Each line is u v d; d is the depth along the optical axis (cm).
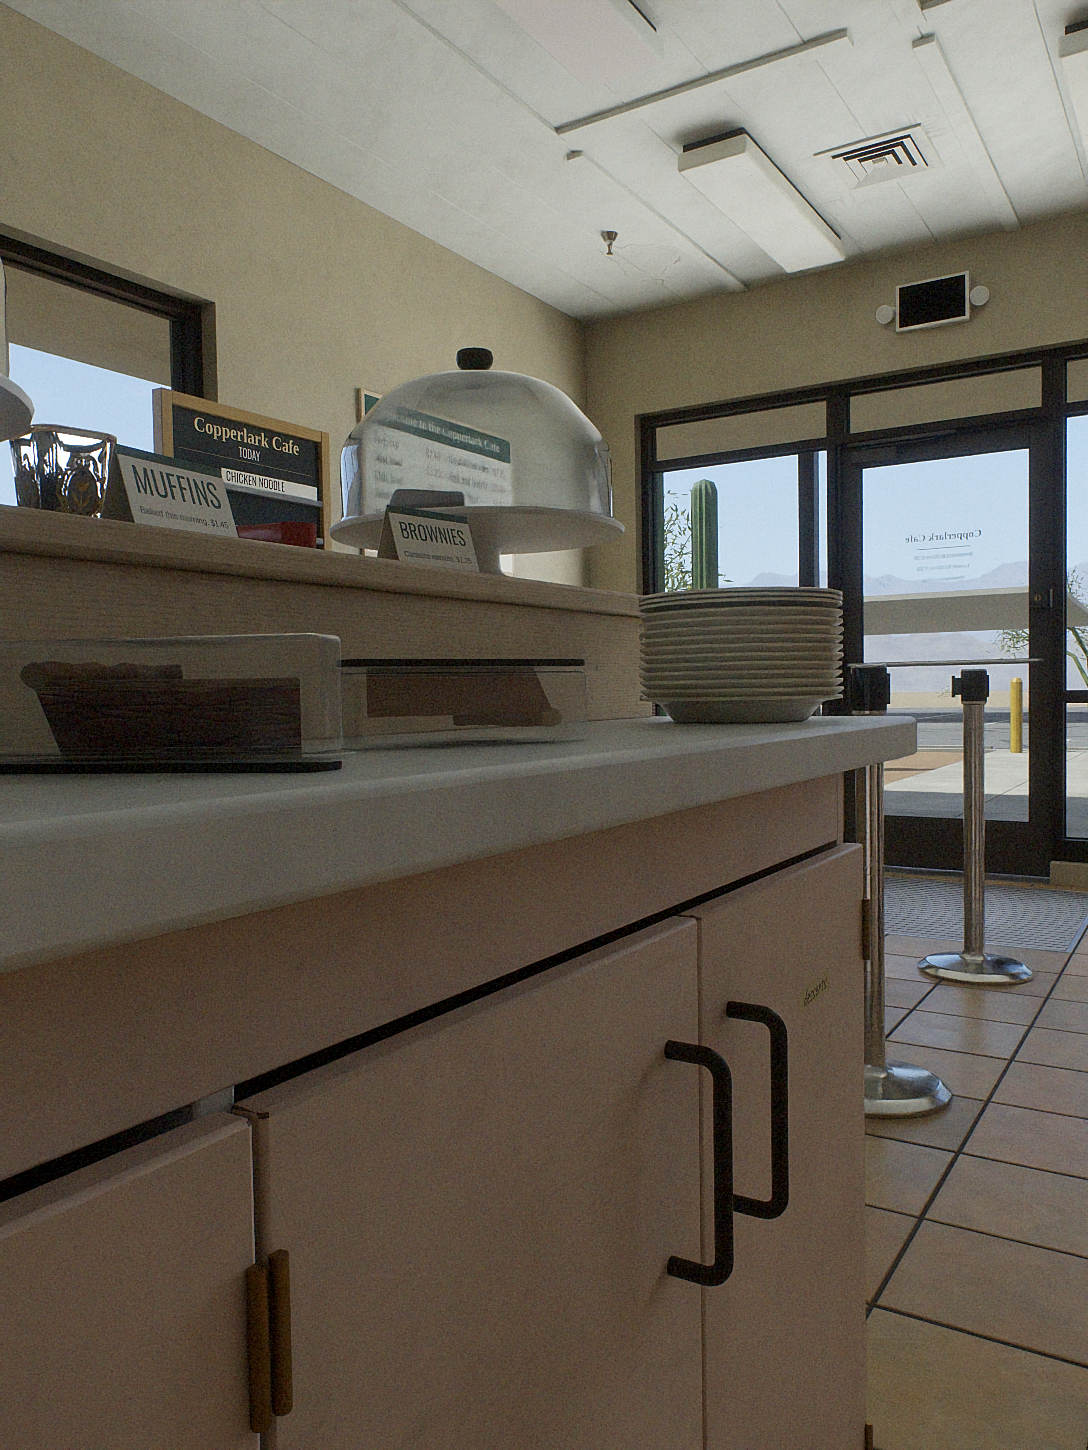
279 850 32.1
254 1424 36.5
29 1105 31.9
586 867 59.6
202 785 35.3
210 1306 35.2
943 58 356.0
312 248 432.4
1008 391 688.9
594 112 389.2
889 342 525.8
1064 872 493.3
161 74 360.8
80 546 53.4
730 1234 62.1
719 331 572.6
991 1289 166.1
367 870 35.4
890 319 518.7
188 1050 36.8
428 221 476.9
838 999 92.0
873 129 404.3
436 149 413.8
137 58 351.5
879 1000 245.2
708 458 587.0
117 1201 32.3
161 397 318.6
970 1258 175.2
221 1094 38.3
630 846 63.9
